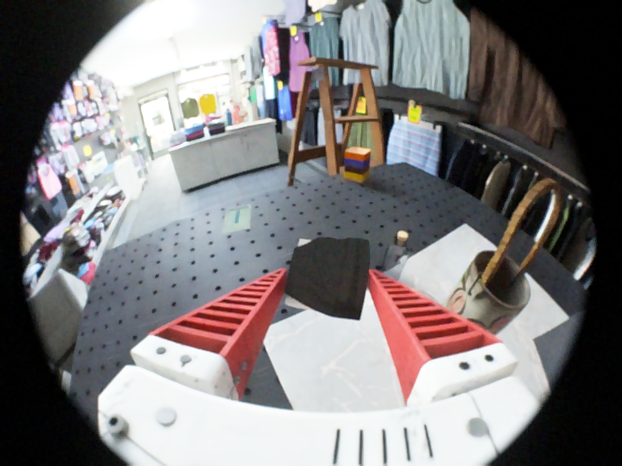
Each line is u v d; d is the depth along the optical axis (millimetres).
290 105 2367
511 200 549
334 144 936
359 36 958
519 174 527
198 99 4789
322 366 255
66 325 394
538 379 141
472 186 842
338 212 550
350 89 1699
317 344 281
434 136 945
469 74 594
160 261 440
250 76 3322
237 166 2984
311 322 311
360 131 1486
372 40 896
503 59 357
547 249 439
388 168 797
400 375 70
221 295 358
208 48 3079
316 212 555
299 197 625
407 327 74
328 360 261
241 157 2931
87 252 1152
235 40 3019
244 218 553
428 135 980
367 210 551
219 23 1907
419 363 56
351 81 1267
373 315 312
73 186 1378
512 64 335
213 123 2443
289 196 634
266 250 449
